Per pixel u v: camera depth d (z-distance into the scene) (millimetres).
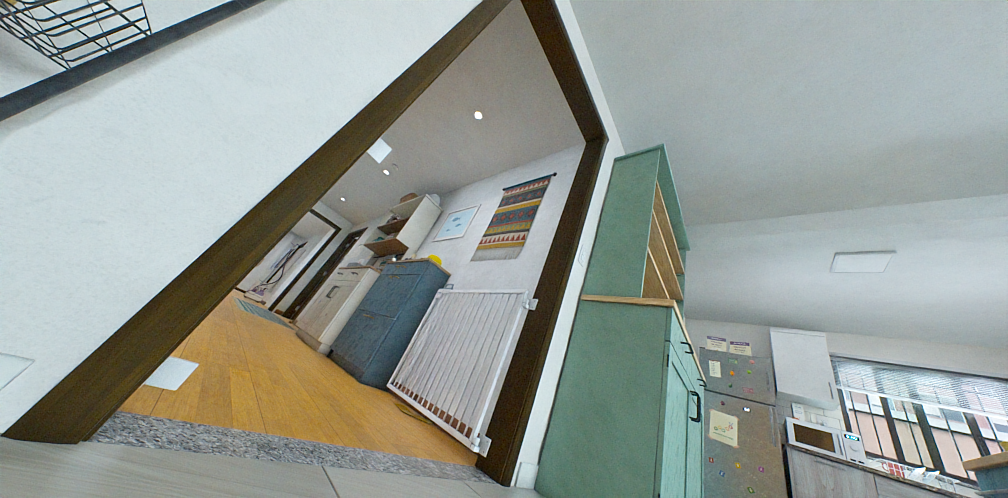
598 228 1665
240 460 449
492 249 2089
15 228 324
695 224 2562
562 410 1146
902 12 1180
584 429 1055
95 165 367
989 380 2382
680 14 1437
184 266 421
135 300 385
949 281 2108
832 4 1231
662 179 1951
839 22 1266
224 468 414
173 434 439
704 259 2910
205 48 451
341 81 608
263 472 444
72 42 359
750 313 3410
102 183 370
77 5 363
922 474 2305
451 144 2877
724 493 2455
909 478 2199
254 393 760
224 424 535
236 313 2399
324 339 2276
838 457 2359
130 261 384
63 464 307
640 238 1437
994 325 2282
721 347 3324
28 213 330
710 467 2600
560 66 1591
